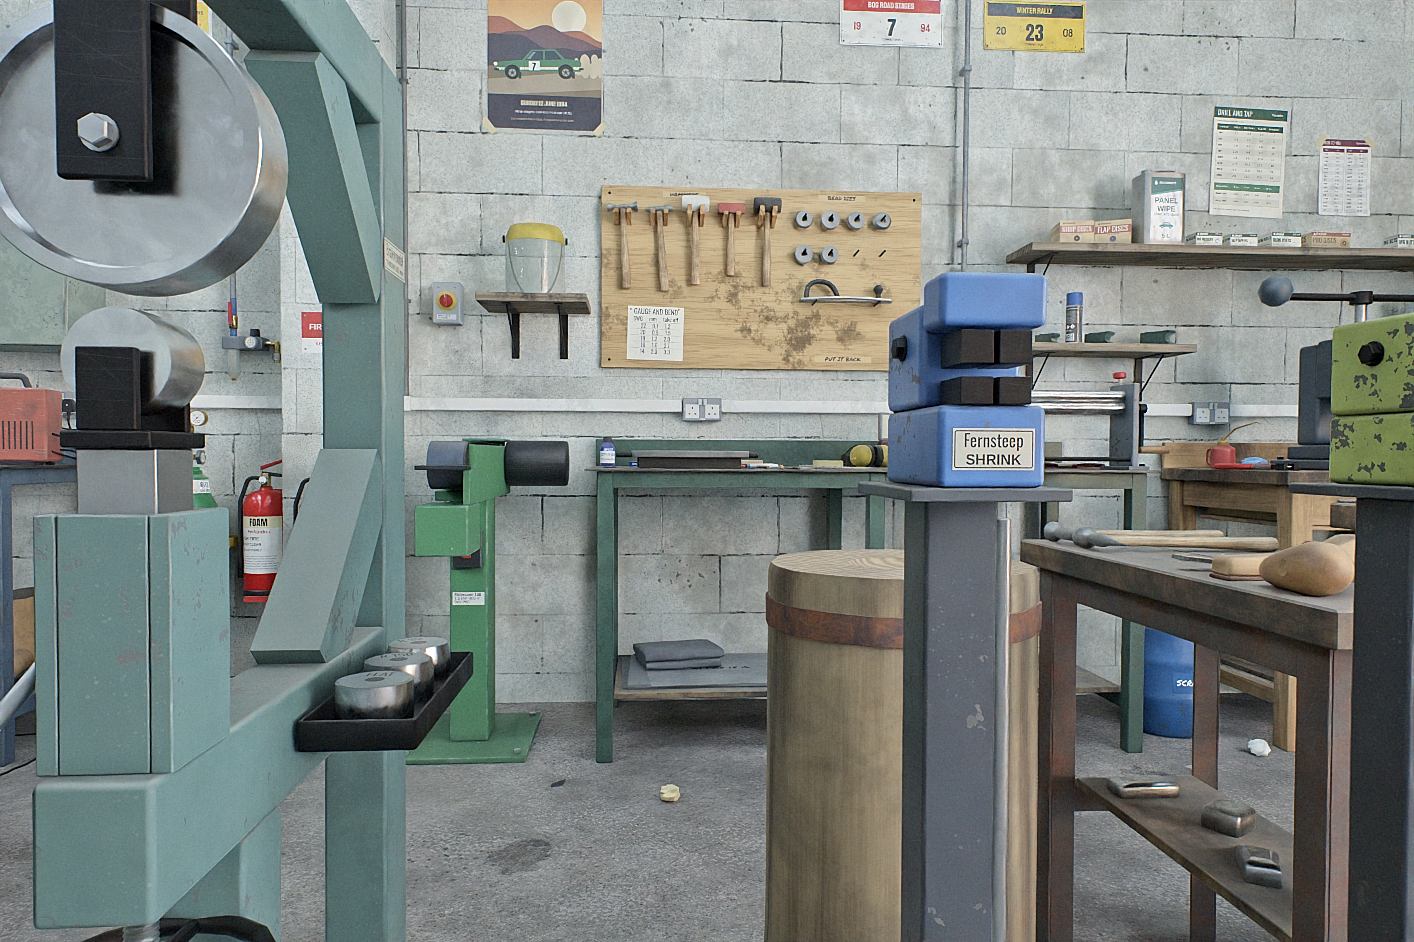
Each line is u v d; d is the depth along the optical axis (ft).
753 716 10.724
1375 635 2.536
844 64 11.351
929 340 2.264
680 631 11.403
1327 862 3.357
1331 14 11.774
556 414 11.216
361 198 3.552
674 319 11.212
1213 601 3.874
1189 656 9.952
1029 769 4.206
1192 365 11.774
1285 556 3.575
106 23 2.032
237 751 2.436
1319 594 3.471
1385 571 2.503
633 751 9.444
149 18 2.059
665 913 6.122
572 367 11.215
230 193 2.140
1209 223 11.738
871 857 3.964
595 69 11.124
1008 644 2.066
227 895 2.486
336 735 2.817
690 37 11.207
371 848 3.872
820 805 4.087
